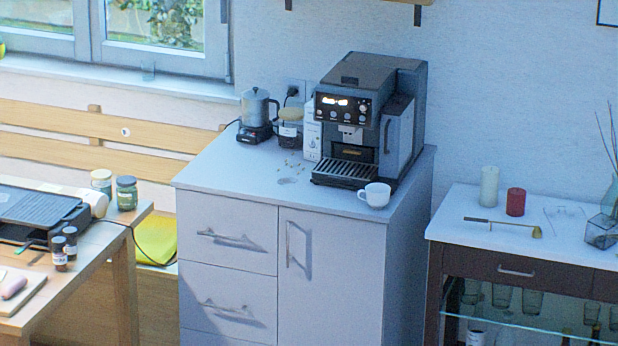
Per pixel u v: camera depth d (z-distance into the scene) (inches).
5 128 204.31
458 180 181.71
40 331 196.11
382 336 168.41
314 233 165.23
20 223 162.00
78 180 203.44
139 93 193.57
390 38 176.92
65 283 156.15
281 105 186.43
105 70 197.15
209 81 193.56
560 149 174.88
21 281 152.69
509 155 177.70
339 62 172.21
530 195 177.41
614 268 160.68
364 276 165.22
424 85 172.71
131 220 171.45
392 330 173.16
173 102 192.22
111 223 170.57
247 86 187.08
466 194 177.40
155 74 195.89
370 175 166.75
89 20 196.03
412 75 168.96
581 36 167.91
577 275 163.66
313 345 171.93
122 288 178.53
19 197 168.55
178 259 173.83
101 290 189.08
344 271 165.92
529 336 187.47
